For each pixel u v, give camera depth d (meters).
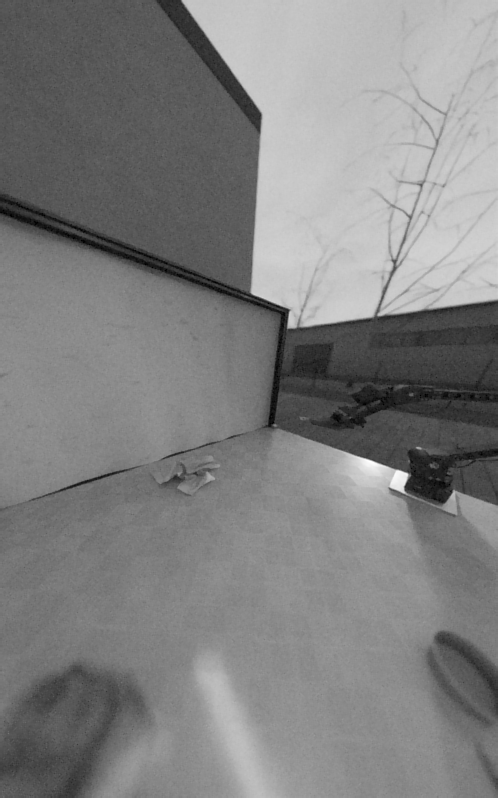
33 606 0.283
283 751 0.184
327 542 0.404
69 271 0.408
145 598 0.297
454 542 0.415
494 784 0.172
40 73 1.175
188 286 0.582
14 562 0.342
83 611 0.280
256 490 0.562
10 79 1.121
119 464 0.628
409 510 0.505
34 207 0.330
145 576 0.328
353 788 0.169
